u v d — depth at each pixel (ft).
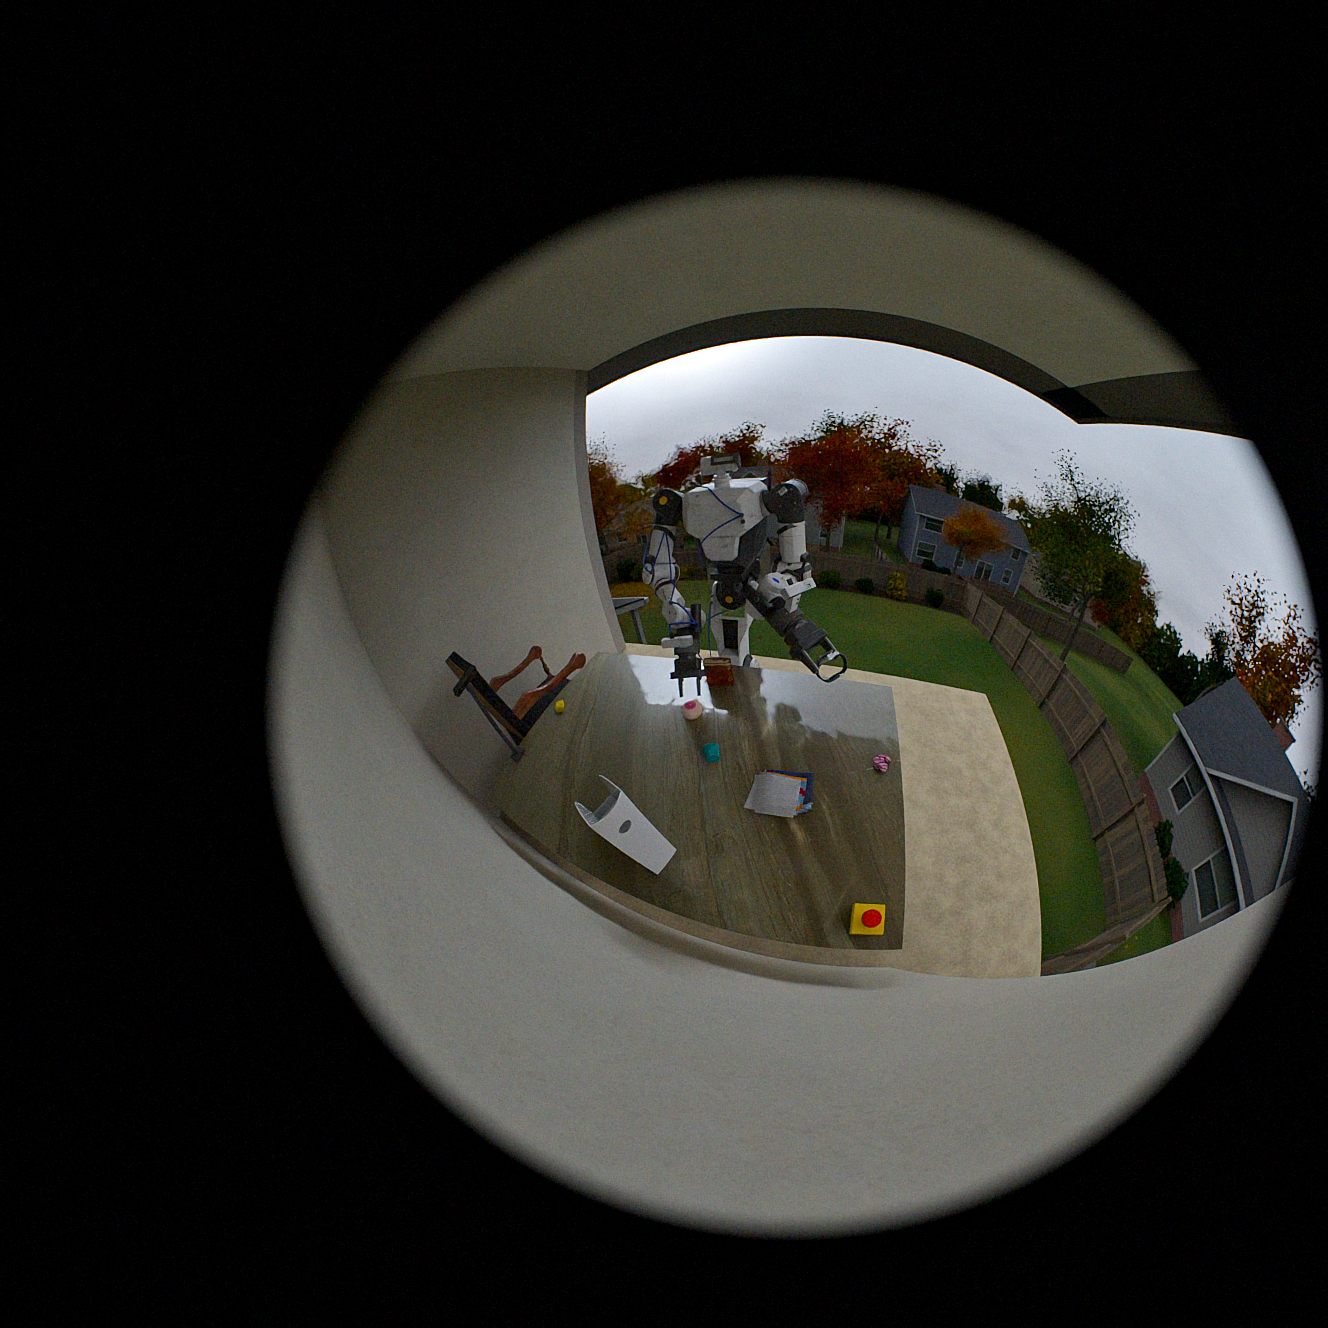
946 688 7.254
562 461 3.208
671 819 2.130
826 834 2.127
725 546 2.687
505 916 0.410
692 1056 0.242
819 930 1.573
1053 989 0.378
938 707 6.680
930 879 3.736
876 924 1.403
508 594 3.435
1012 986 0.680
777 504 2.359
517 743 4.010
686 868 1.847
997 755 5.580
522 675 4.328
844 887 1.811
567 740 2.600
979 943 2.766
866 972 2.256
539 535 3.695
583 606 5.897
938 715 6.473
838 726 2.967
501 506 2.333
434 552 1.237
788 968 2.123
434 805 0.601
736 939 3.080
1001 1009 0.433
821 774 2.540
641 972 0.731
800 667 7.563
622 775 2.380
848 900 1.737
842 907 1.698
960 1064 0.172
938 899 3.468
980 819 4.461
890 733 2.920
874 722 3.026
